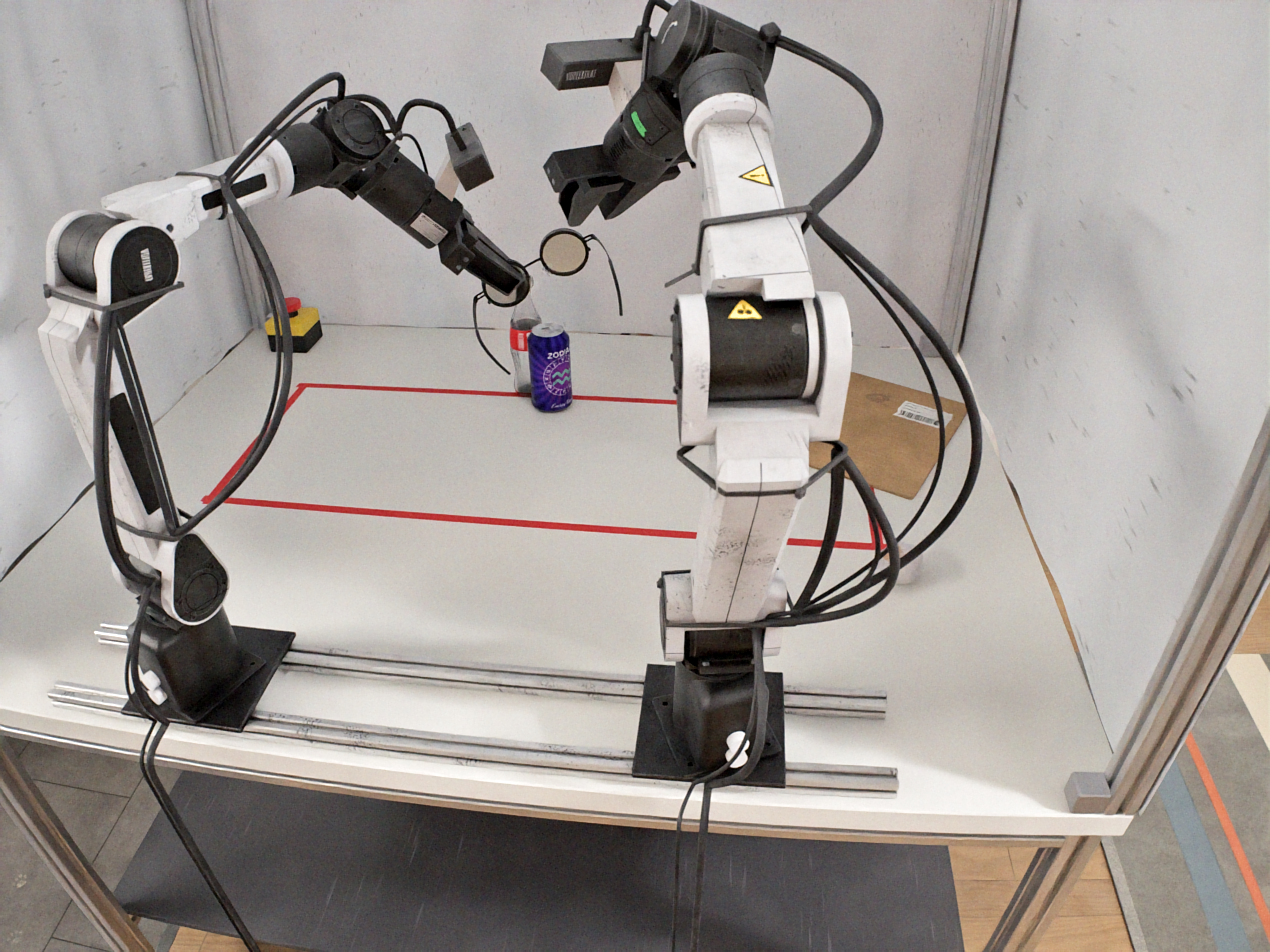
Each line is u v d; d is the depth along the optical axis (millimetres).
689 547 1015
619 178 712
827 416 485
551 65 659
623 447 1194
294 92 1318
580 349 1443
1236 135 599
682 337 461
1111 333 834
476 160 773
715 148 527
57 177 1006
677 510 1074
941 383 1347
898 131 1262
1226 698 1709
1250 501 526
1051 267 1000
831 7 1179
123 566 605
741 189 507
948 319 1381
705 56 561
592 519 1059
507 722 800
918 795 728
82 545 1008
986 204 1295
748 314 466
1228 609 571
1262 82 559
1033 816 705
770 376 469
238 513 1066
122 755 818
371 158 779
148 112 1170
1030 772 742
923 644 880
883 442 1196
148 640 726
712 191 509
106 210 602
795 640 888
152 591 712
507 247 1429
